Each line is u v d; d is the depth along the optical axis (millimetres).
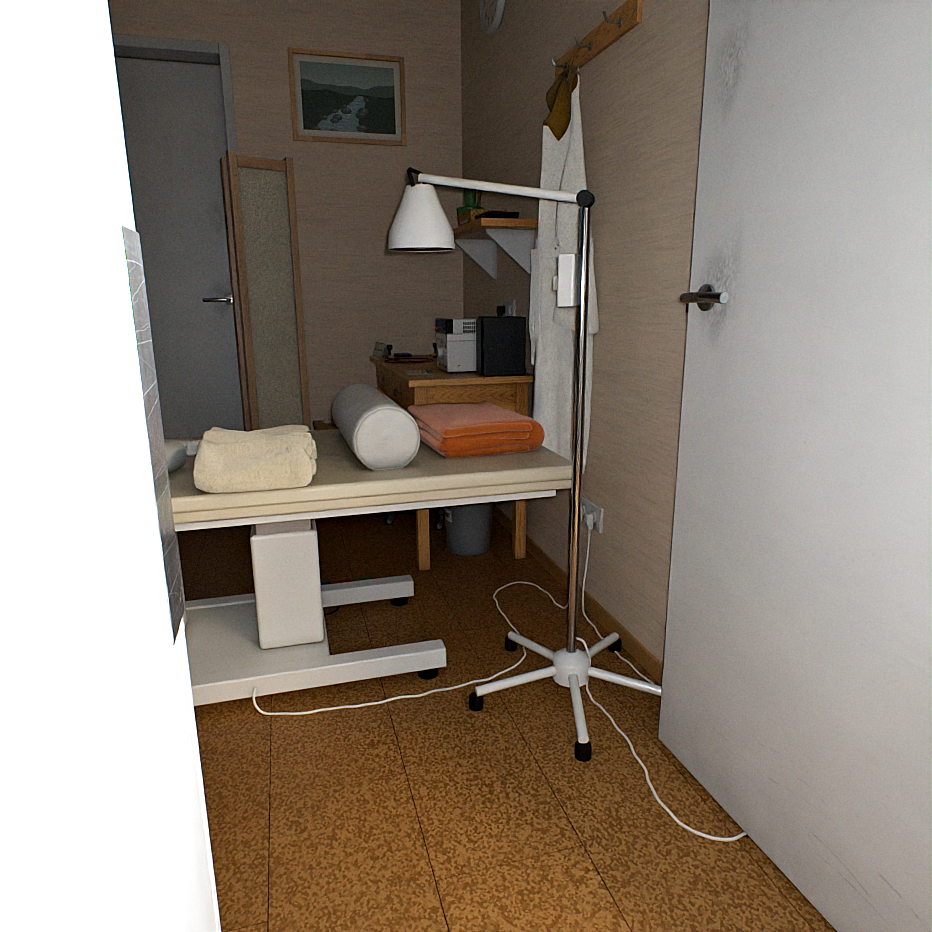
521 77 2525
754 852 1289
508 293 2844
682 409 1411
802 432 1103
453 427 1824
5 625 124
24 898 138
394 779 1492
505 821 1370
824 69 1005
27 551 123
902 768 973
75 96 174
